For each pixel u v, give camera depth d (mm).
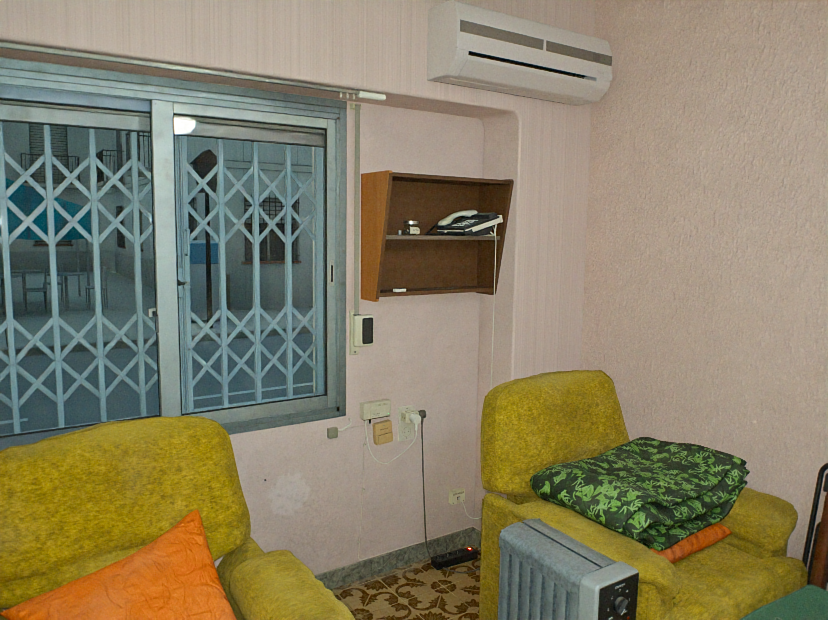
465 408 2972
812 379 2151
